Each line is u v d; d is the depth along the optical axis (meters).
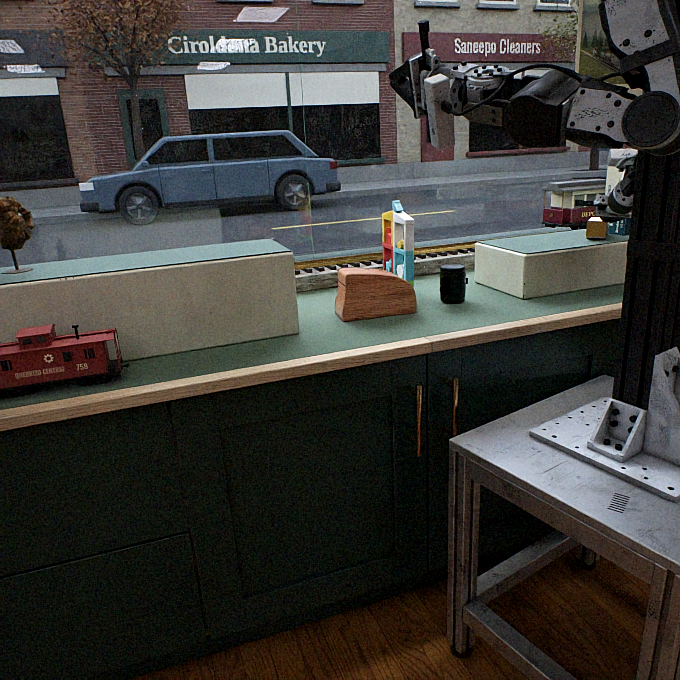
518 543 1.277
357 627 1.198
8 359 0.845
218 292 1.020
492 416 1.154
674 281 0.818
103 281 0.949
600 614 1.194
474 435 0.987
